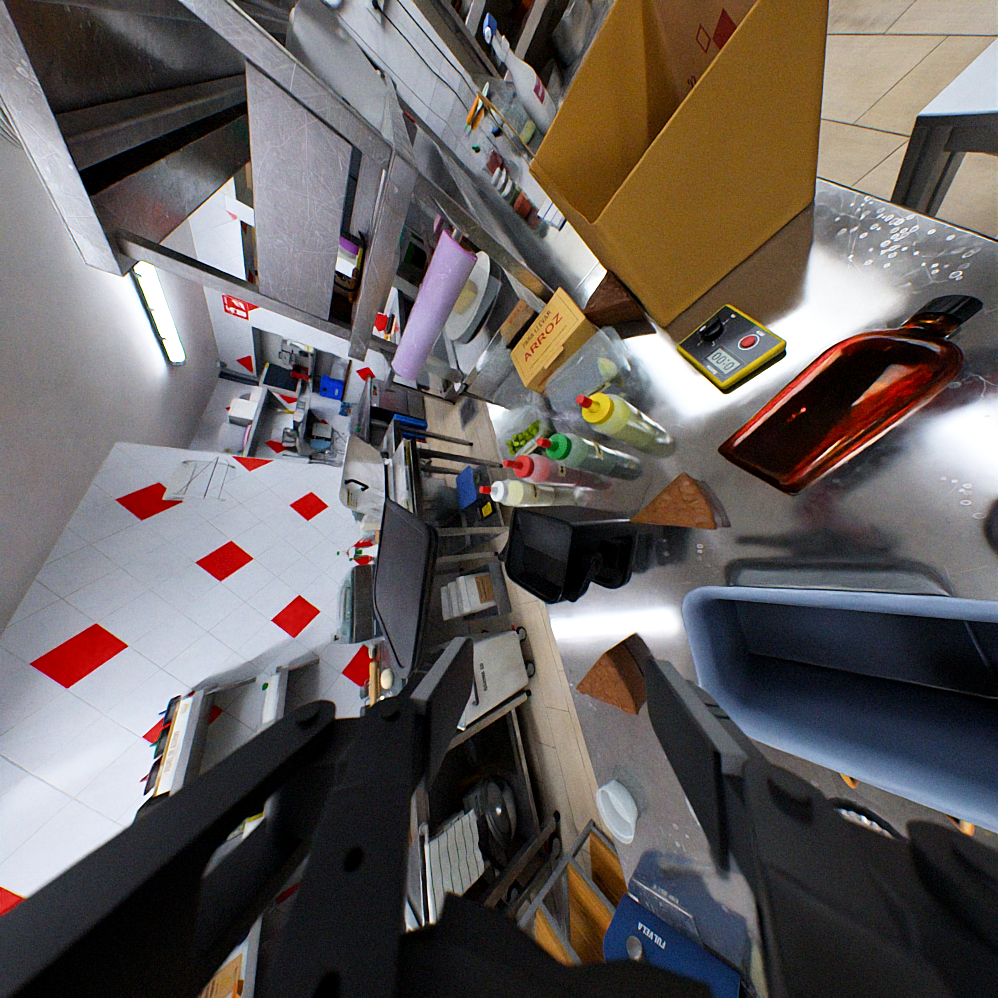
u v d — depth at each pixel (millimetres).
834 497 265
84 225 333
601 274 542
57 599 1136
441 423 3292
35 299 984
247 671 1386
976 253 212
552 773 1426
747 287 341
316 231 411
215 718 1242
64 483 1218
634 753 389
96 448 1378
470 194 1135
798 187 280
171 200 464
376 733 51
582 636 487
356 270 635
